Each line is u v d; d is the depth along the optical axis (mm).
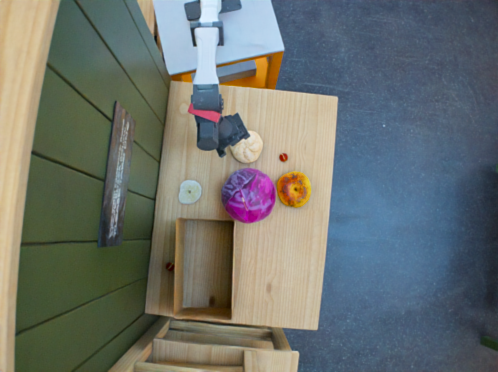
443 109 2471
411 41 2506
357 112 2468
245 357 1425
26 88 587
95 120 906
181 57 1747
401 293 2382
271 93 1659
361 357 2352
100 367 1072
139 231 1420
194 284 1599
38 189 671
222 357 1518
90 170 909
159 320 1864
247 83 2257
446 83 2485
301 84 2481
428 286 2385
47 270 727
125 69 1078
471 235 2409
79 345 908
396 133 2458
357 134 2457
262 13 1764
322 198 1626
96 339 1030
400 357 2351
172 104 1655
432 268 2394
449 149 2451
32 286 670
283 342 1684
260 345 1872
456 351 2352
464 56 2500
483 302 2376
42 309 712
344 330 2366
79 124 819
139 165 1338
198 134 1355
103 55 903
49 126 688
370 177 2437
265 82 2229
